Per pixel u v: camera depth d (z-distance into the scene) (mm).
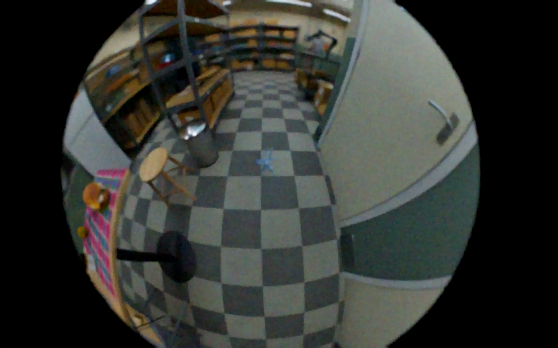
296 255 734
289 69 3254
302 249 760
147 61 310
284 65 3158
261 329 349
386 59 227
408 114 248
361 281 408
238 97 1932
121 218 616
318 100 1684
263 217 884
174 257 586
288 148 1270
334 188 996
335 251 737
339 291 532
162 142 1286
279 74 3077
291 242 788
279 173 1100
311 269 669
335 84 801
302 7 1172
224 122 1487
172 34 344
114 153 645
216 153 1114
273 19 1607
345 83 650
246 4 1078
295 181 1064
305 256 729
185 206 870
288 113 1658
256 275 642
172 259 559
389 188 414
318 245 772
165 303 302
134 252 256
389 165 418
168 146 1241
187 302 388
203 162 1022
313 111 1764
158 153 615
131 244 516
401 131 315
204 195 943
